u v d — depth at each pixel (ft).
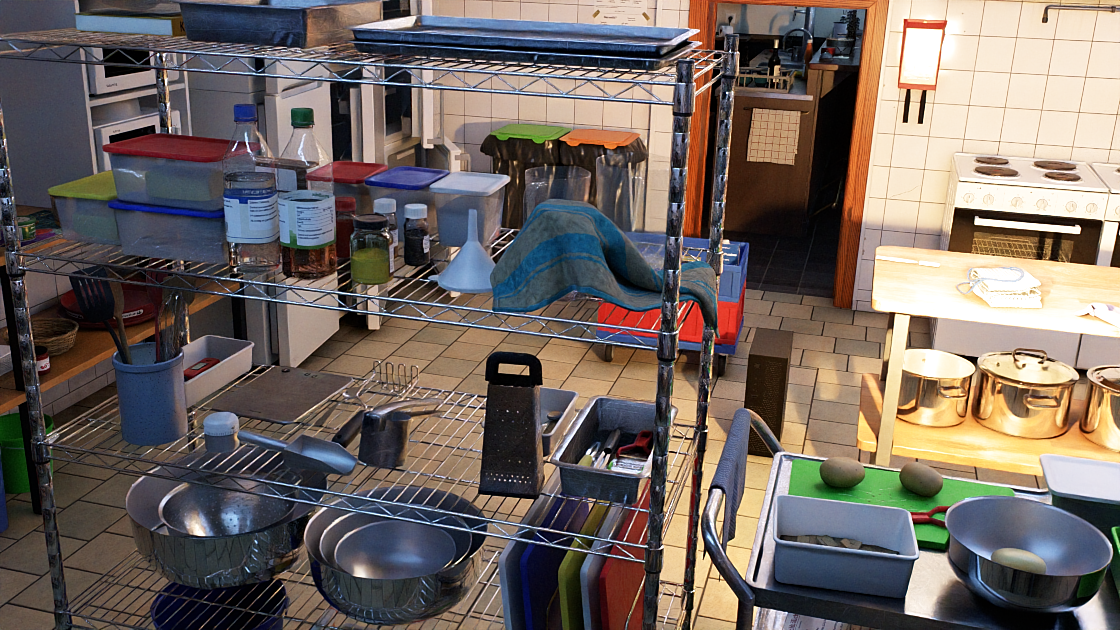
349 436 6.798
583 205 5.820
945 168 17.790
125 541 11.236
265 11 5.895
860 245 18.530
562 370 15.938
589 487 6.246
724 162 6.614
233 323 15.029
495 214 6.831
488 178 6.909
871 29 17.535
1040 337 16.196
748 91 22.797
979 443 10.844
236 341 7.960
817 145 24.126
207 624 8.368
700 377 7.088
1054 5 16.573
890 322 12.113
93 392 14.691
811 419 14.565
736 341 15.831
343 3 6.205
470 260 5.939
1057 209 15.602
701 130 18.949
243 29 5.974
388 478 12.669
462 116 20.117
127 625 7.040
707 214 25.124
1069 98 16.980
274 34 5.935
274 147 14.242
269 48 5.927
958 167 16.501
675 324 5.403
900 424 11.215
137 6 6.555
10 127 12.252
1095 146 17.082
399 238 6.797
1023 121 17.256
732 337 15.548
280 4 6.897
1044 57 16.903
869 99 17.843
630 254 5.825
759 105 22.806
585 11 18.916
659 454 5.618
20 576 10.596
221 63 14.075
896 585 5.622
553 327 17.656
